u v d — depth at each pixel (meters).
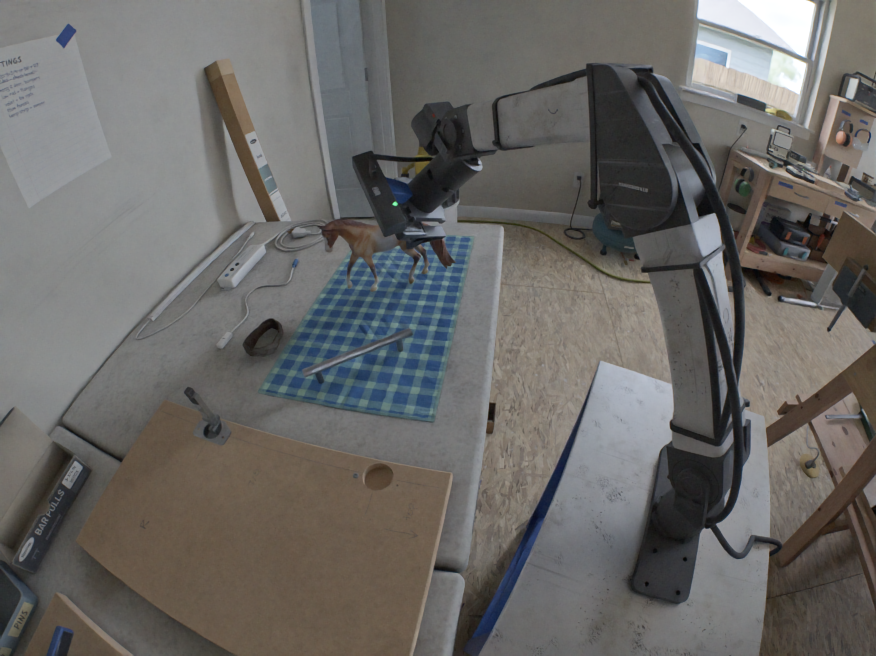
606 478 0.396
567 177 2.303
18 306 0.362
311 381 0.515
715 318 0.196
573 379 1.449
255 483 0.372
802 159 1.500
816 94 1.356
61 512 0.302
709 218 0.225
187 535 0.312
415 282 0.694
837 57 1.127
